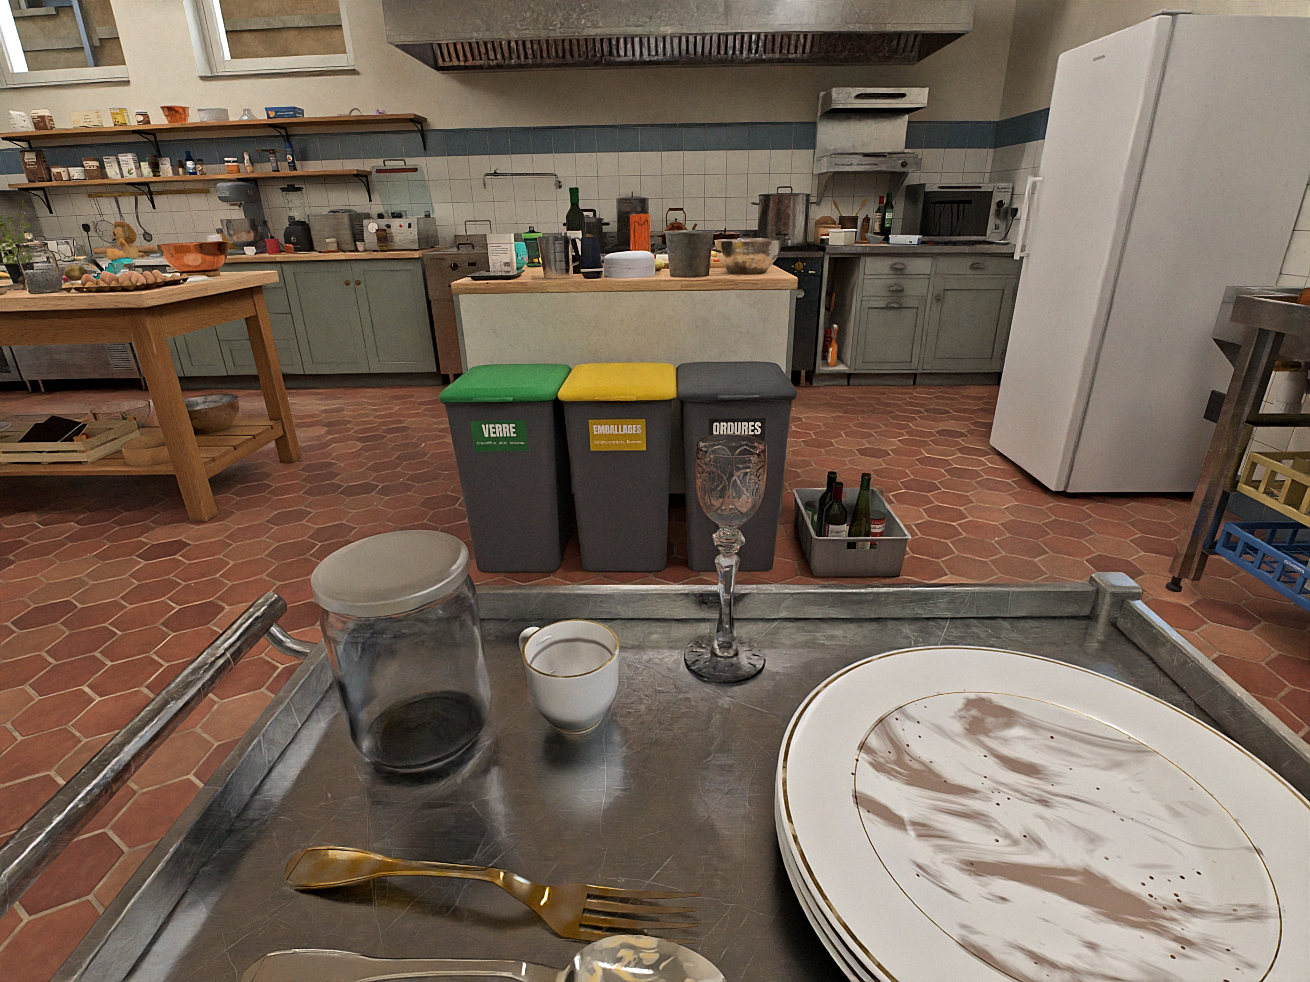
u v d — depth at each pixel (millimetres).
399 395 4411
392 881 331
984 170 4507
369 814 369
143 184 4577
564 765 401
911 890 288
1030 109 3989
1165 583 2083
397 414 3991
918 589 528
